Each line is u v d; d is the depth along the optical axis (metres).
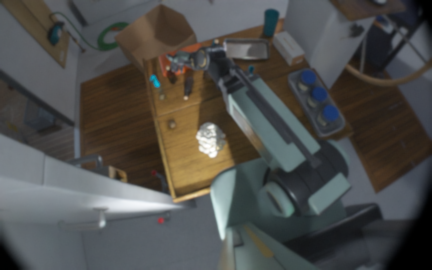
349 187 0.332
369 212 0.435
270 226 0.476
